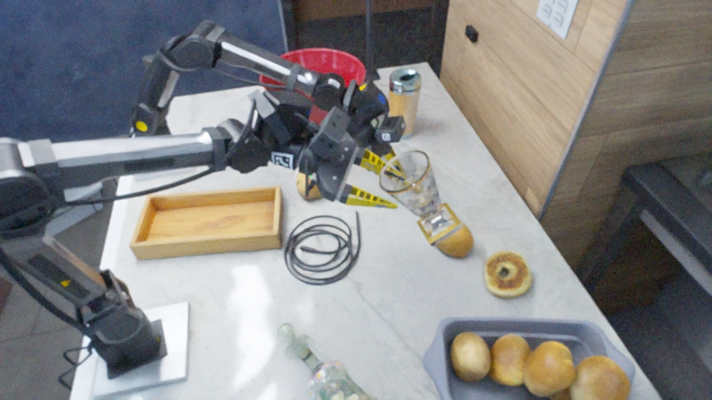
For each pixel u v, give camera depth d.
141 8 2.168
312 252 0.933
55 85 2.341
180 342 0.783
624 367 0.667
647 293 1.668
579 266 1.364
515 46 1.126
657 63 0.859
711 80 0.926
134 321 0.676
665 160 1.076
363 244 0.951
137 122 1.033
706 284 0.987
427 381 0.741
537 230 0.968
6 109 2.374
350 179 1.097
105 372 0.748
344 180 0.695
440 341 0.703
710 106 0.984
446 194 1.053
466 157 1.147
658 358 1.605
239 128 0.639
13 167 0.464
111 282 0.696
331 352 0.780
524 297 0.851
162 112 1.025
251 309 0.844
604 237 1.227
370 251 0.937
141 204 1.050
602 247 1.242
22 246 0.512
